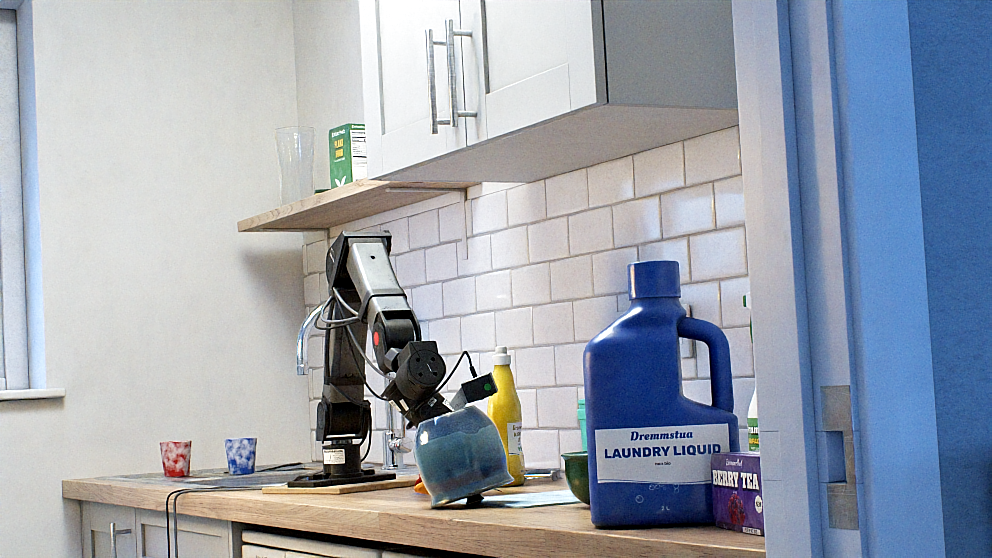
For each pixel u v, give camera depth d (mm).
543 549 1867
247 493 2895
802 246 1331
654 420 1795
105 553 3735
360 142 3607
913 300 1296
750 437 2269
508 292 3237
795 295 1324
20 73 4070
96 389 3943
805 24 1325
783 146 1333
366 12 3004
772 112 1345
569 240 3031
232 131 4149
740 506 1683
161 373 4018
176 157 4078
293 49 4241
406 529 2191
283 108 4216
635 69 2342
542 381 3126
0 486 3825
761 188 1379
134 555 3496
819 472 1319
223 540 2980
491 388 2491
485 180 3097
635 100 2338
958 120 1356
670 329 1810
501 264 3261
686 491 1785
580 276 2995
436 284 3521
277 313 4165
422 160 2808
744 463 1670
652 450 1793
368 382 3847
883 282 1286
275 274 4171
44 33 3954
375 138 2978
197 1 4134
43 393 3851
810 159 1322
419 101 2833
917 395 1291
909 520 1277
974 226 1355
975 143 1363
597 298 2946
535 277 3141
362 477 2841
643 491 1791
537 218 3132
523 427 3195
